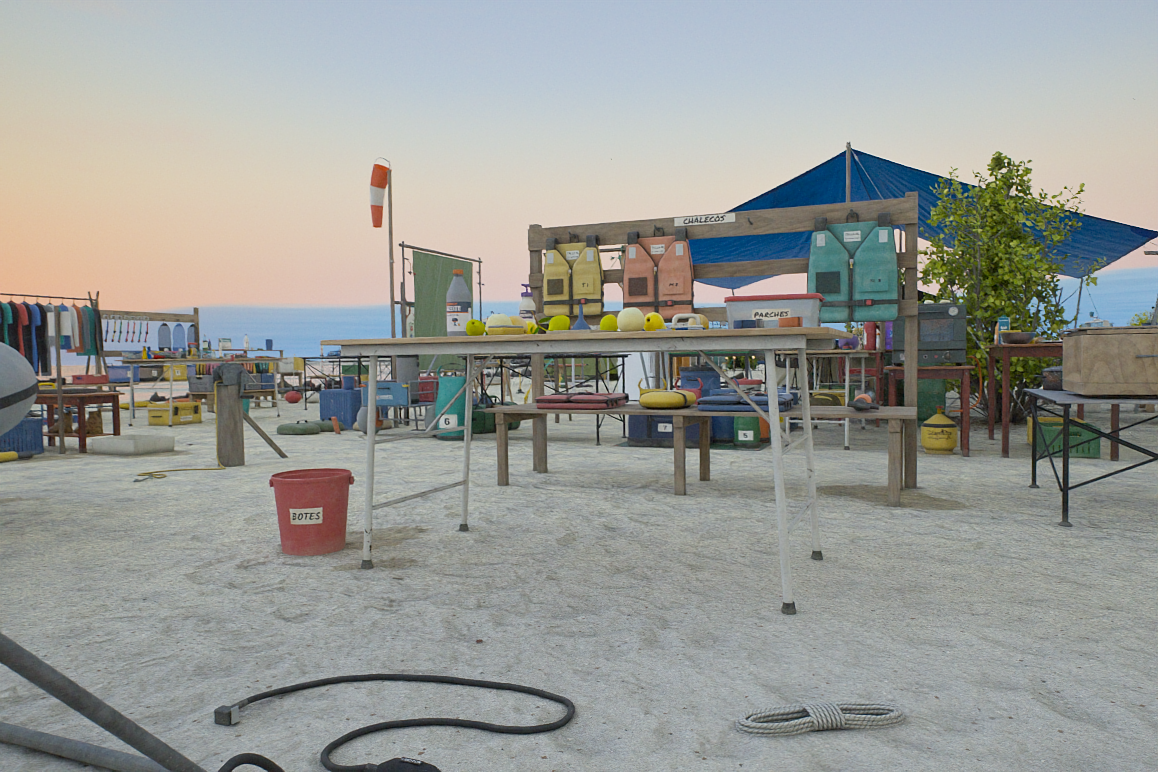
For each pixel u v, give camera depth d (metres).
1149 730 1.459
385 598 2.333
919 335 5.750
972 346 7.814
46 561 2.829
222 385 5.283
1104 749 1.391
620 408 4.246
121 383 10.056
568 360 23.229
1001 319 5.838
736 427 5.977
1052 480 4.299
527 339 2.333
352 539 3.111
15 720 1.561
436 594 2.366
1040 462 5.003
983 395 7.931
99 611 2.248
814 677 1.719
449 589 2.415
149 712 1.592
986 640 1.925
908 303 4.050
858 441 6.350
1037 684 1.667
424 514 3.594
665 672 1.757
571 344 2.312
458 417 6.824
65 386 9.360
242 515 3.630
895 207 4.052
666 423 6.089
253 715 1.570
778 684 1.685
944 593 2.306
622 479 4.544
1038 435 5.497
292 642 1.978
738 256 12.021
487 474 4.815
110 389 11.462
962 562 2.644
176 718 1.563
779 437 2.133
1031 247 7.776
